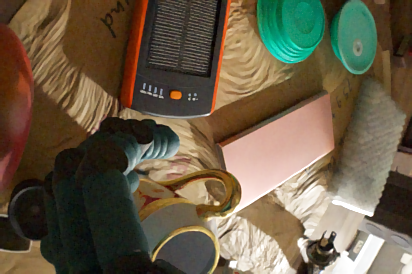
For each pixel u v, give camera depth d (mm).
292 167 354
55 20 211
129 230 90
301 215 398
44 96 220
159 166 281
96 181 97
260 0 294
